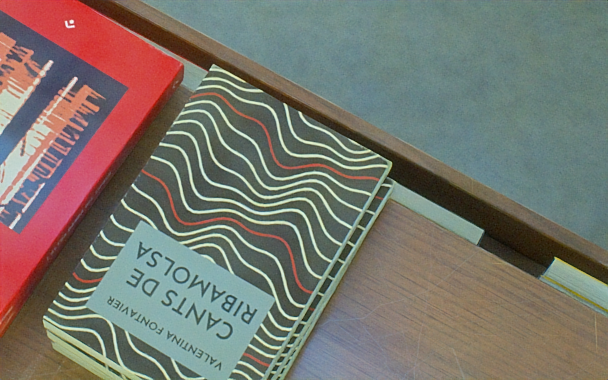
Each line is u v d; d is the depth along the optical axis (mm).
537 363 958
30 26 1006
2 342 957
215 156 958
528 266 1236
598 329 969
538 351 961
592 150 1996
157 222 938
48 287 973
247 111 973
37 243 939
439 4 2088
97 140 971
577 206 1960
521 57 2054
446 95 2027
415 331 965
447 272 983
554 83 2038
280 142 964
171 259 928
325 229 939
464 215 1245
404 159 1227
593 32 2074
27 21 1008
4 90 985
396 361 957
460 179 1218
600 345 964
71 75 991
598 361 959
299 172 955
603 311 1004
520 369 956
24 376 947
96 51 999
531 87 2035
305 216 942
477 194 1212
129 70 994
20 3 1013
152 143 1019
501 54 2056
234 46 2053
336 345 960
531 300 976
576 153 1993
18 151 966
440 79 2037
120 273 923
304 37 2061
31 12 1011
